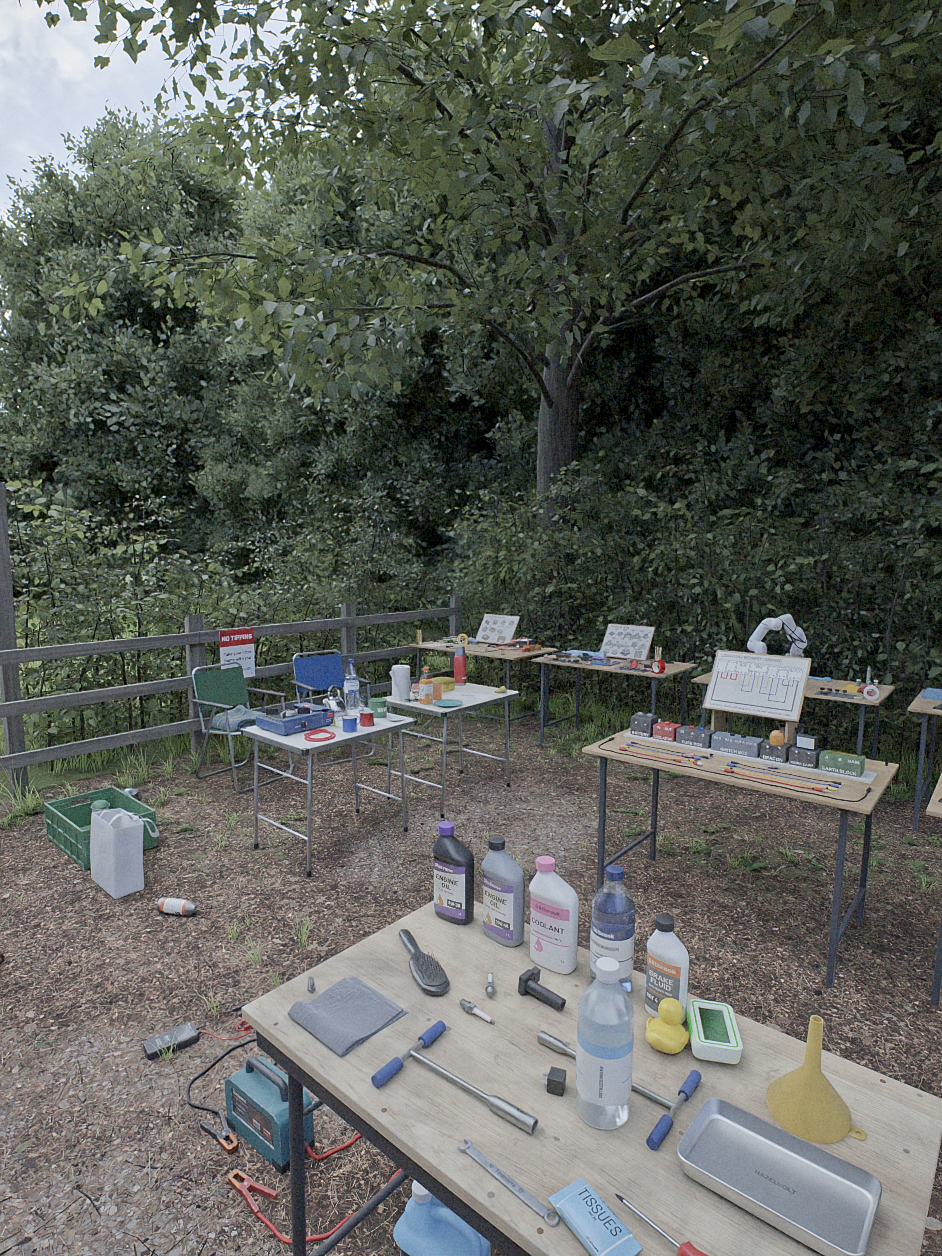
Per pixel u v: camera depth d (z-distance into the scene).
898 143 7.570
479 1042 1.162
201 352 16.513
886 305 6.336
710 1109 0.985
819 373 7.513
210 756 5.484
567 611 7.863
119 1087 2.049
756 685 3.140
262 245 6.074
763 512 8.300
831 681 4.723
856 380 7.411
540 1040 1.153
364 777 4.990
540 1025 1.204
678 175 4.912
